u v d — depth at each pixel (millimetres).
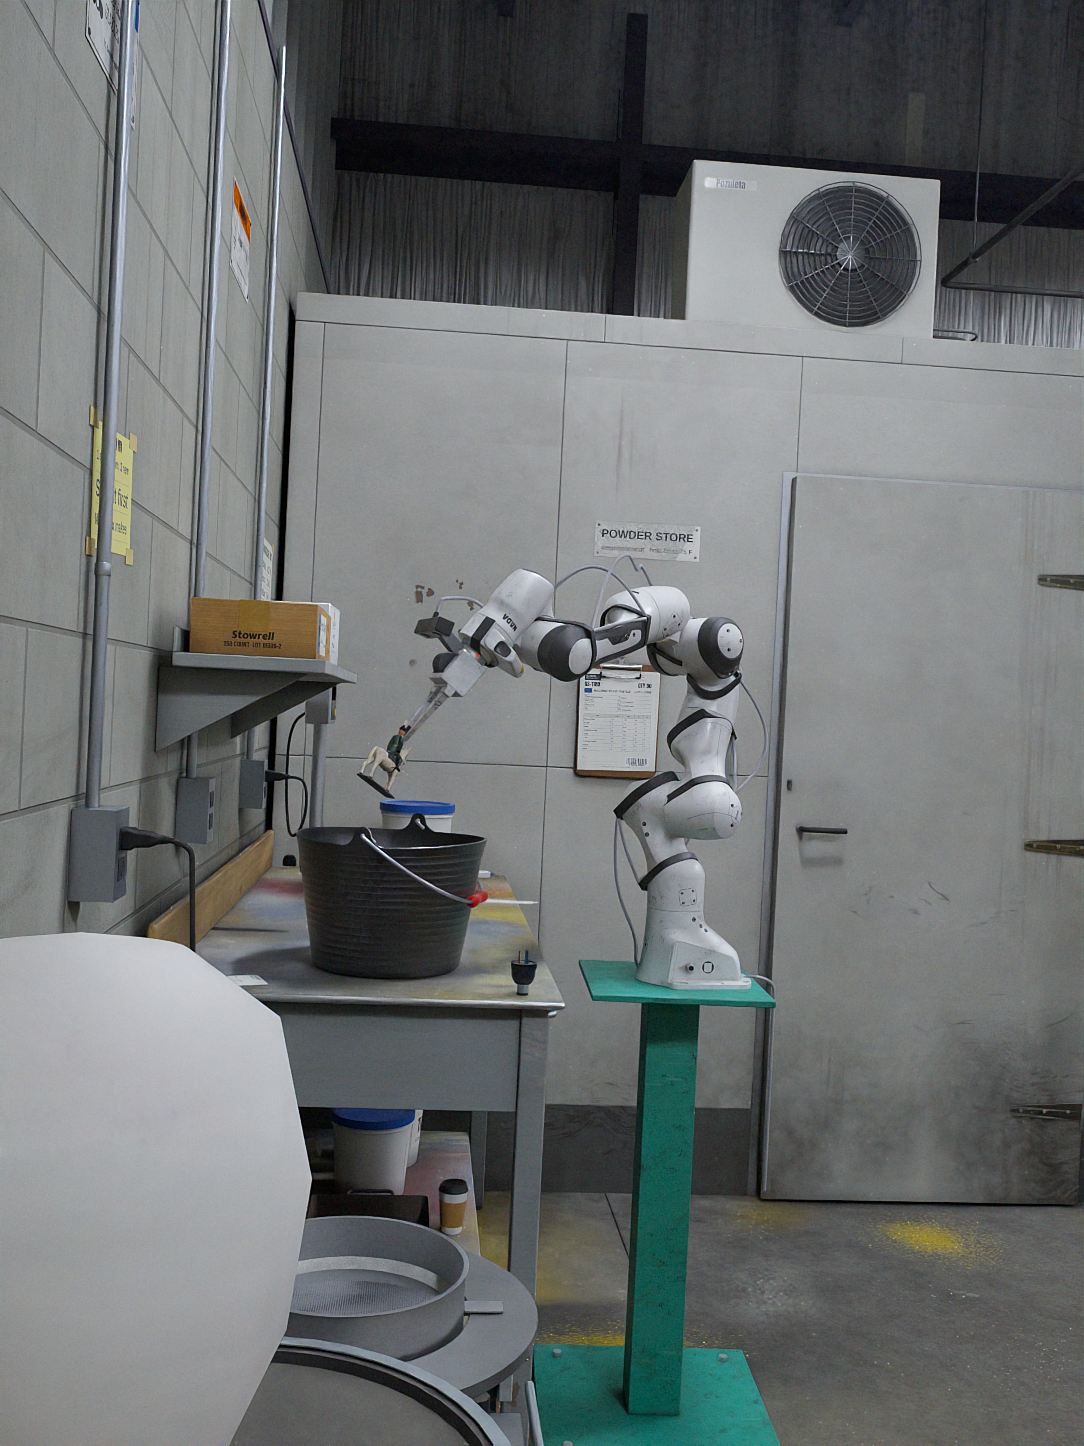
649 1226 2543
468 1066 2094
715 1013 3774
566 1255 3310
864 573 3738
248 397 2974
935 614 3756
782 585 3771
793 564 3721
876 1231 3566
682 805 2519
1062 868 3797
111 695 1815
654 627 2515
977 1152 3786
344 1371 1248
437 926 2198
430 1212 3025
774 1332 2946
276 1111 501
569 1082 3742
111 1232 449
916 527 3748
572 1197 3708
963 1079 3781
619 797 3744
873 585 3740
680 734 2598
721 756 2584
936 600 3756
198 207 2275
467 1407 1171
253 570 3193
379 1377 1233
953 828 3769
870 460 3791
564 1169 3743
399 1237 1831
